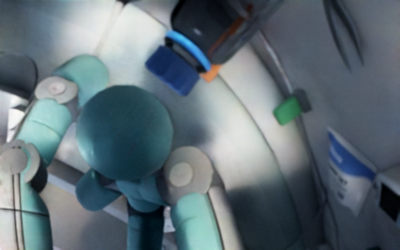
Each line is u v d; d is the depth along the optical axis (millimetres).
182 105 308
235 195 474
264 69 144
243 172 388
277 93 164
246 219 538
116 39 210
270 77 149
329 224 260
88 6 154
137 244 80
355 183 93
